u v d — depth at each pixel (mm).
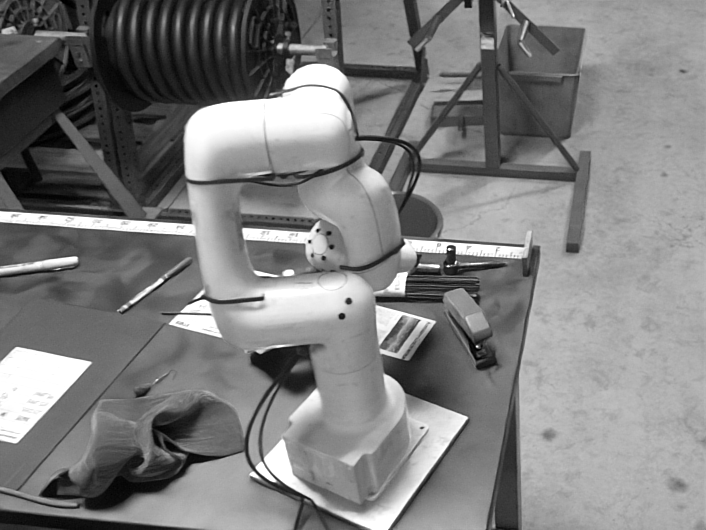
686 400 2382
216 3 2537
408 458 1129
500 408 1209
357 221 1045
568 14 4488
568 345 2551
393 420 1083
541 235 2978
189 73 2555
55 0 2868
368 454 1043
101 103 2851
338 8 2678
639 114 3653
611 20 4429
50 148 3188
